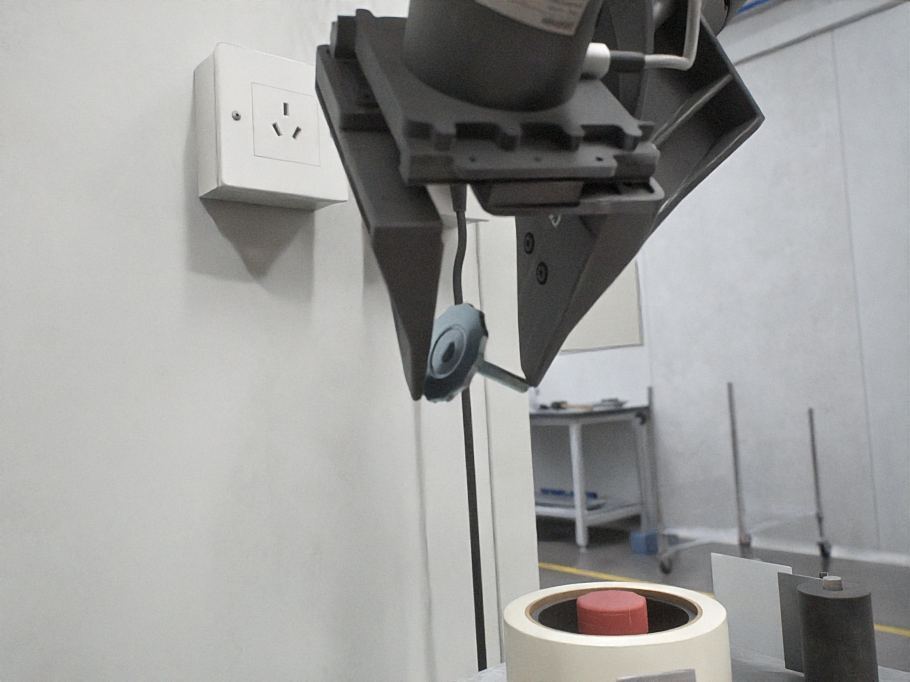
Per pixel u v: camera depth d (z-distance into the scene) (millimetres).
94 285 450
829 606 357
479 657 540
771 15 4059
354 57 271
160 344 472
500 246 662
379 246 222
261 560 501
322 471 535
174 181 486
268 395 514
